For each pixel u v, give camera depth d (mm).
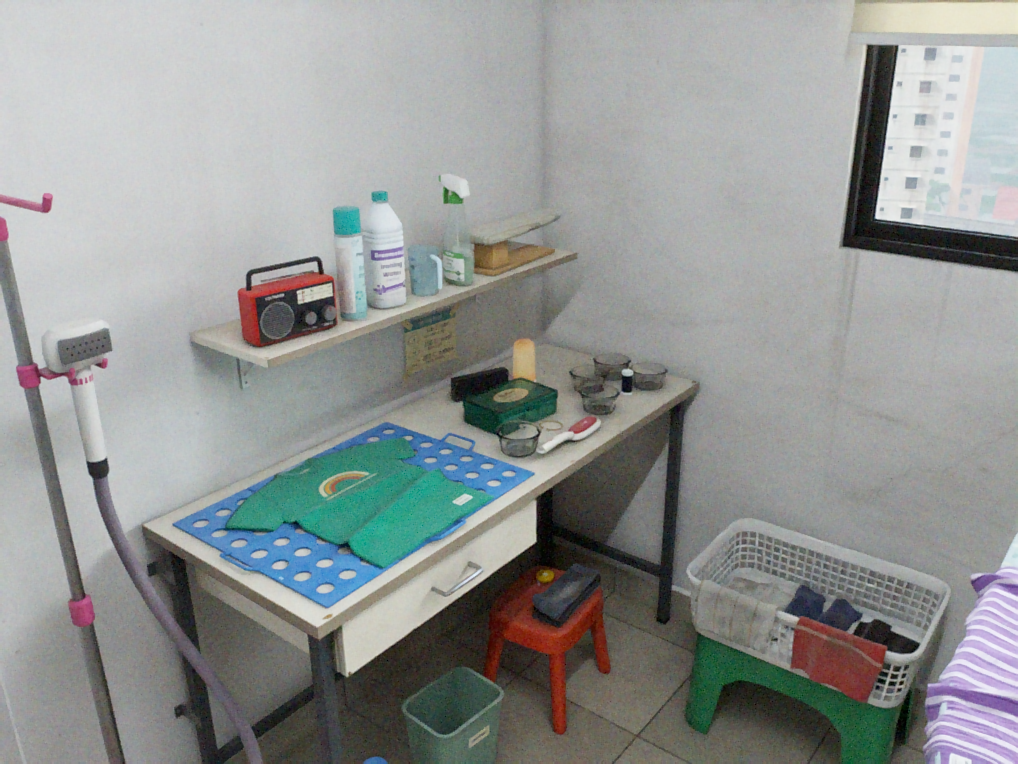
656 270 2541
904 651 2216
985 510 2165
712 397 2551
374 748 2357
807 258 2257
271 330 1752
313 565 1694
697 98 2311
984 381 2079
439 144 2306
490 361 2688
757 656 2223
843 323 2249
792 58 2132
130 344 1749
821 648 2064
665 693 2542
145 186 1699
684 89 2326
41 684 1759
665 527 2713
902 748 2335
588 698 2526
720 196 2353
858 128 2110
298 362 2099
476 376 2425
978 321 2048
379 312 1963
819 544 2412
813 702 2171
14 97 1479
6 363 1568
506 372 2473
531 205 2674
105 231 1657
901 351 2179
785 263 2297
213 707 2129
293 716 2343
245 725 1715
